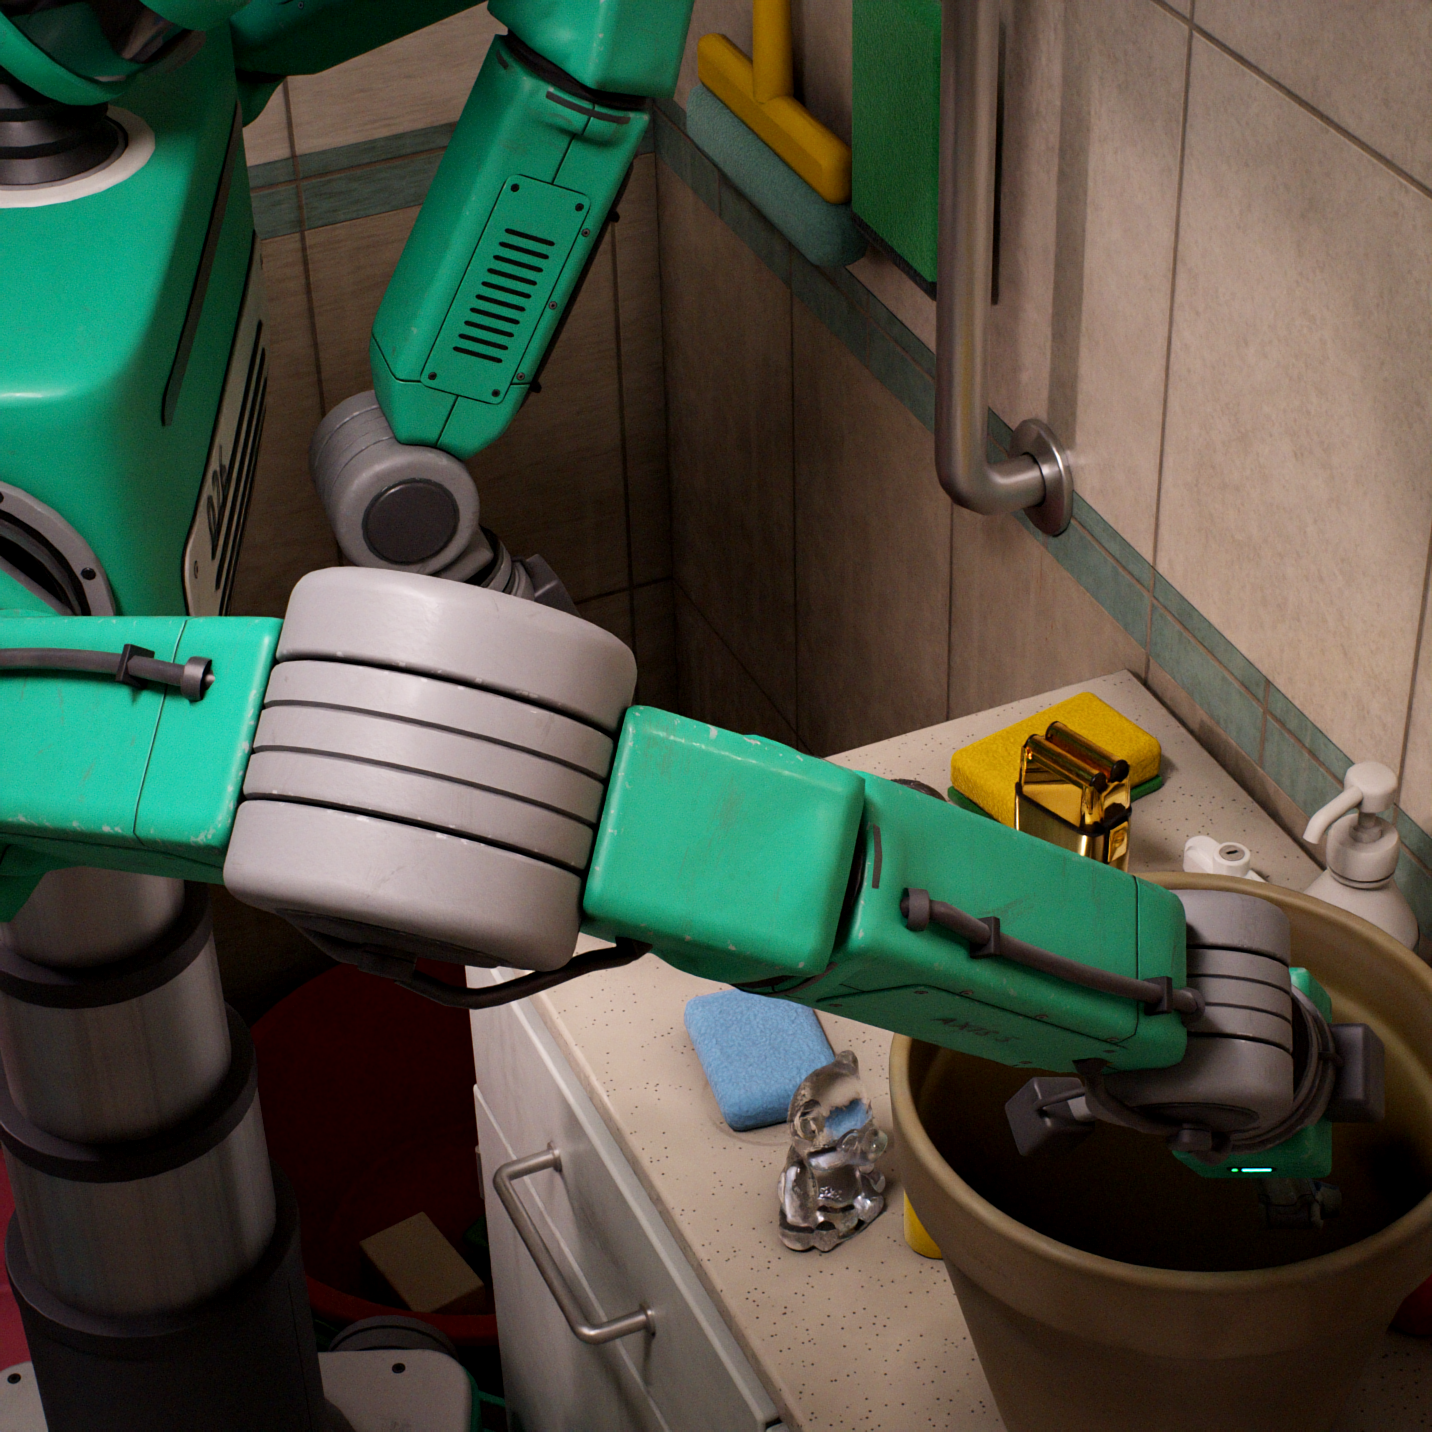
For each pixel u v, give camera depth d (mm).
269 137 2264
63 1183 1602
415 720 816
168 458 1253
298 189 2296
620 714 855
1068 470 1880
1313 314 1574
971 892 936
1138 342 1756
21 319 1208
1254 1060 1041
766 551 2411
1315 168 1536
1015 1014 963
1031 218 1839
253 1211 1668
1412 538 1544
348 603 829
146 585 1242
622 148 1415
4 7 1219
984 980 935
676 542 2607
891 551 2176
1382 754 1626
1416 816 1610
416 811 812
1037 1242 1200
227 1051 1632
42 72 1239
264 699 867
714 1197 1520
